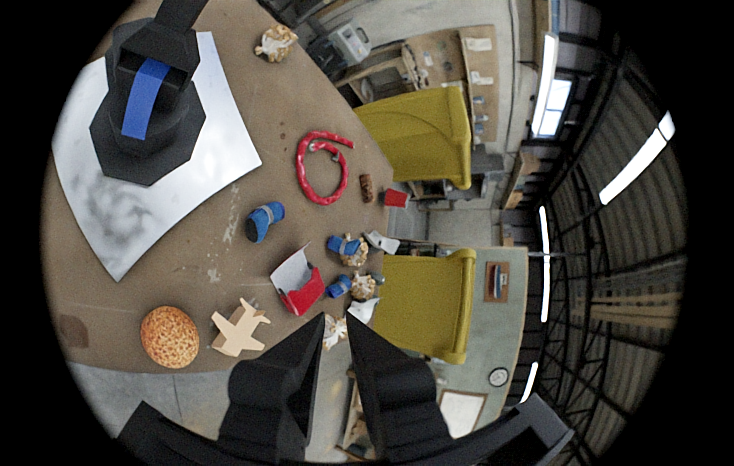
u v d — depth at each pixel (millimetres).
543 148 2270
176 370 166
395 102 1495
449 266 1383
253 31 247
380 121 1540
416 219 4772
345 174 613
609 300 865
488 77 1498
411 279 1480
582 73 689
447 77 1710
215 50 185
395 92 2153
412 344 1202
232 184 304
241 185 322
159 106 104
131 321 119
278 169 402
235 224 315
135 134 88
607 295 1088
